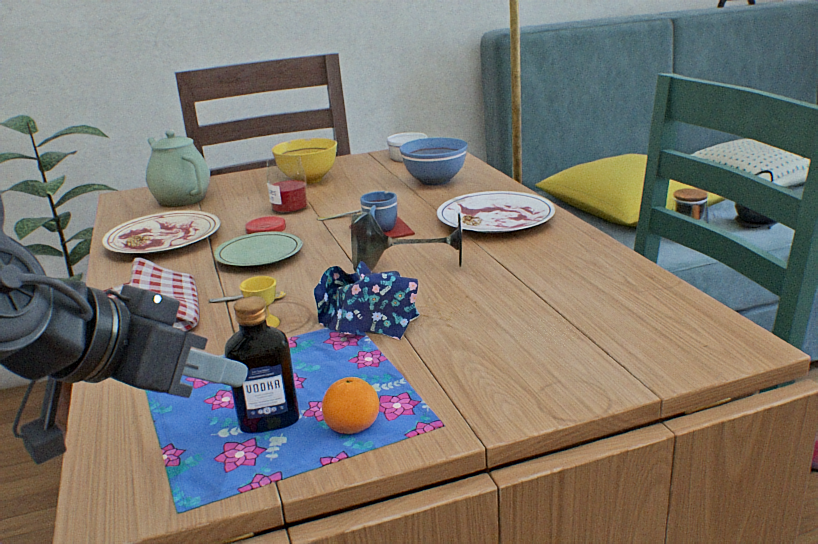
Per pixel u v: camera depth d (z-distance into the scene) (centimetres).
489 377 85.9
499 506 74.0
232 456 75.4
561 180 223.2
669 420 80.6
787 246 193.0
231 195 155.3
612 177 212.1
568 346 90.9
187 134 186.6
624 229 207.6
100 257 128.2
